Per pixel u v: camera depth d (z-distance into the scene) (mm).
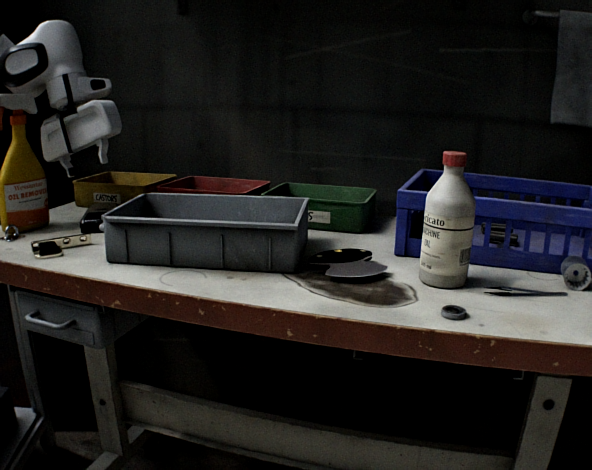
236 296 687
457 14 1024
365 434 1068
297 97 1171
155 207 955
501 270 802
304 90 1162
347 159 1172
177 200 948
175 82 1250
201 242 775
